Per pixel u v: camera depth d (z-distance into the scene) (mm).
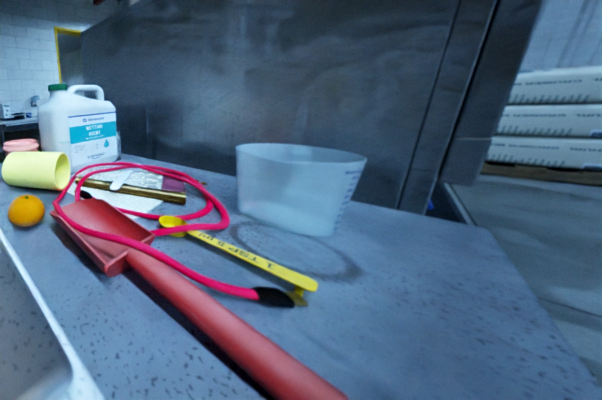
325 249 190
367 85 306
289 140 385
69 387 80
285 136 389
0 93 2849
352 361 111
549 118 1421
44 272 185
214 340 114
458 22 247
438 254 176
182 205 283
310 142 364
